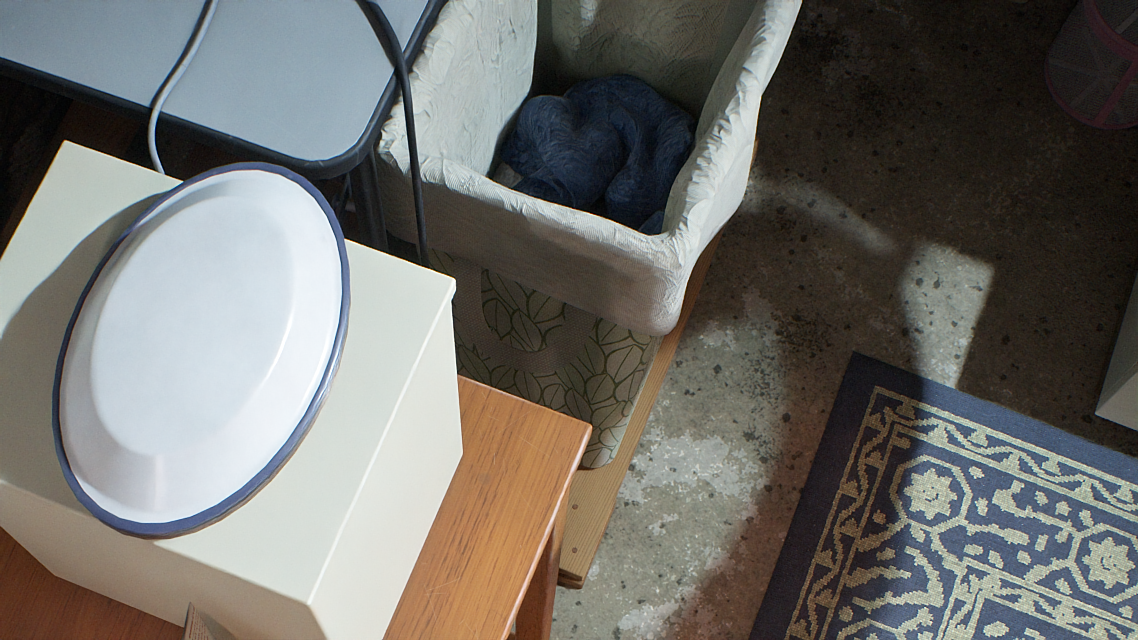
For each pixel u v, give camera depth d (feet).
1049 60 6.039
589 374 4.577
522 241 3.788
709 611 5.519
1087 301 5.793
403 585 3.080
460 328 4.672
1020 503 5.581
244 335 2.226
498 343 4.352
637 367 4.467
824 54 6.067
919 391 5.691
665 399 5.717
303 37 3.273
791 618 5.491
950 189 5.914
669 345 5.628
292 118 3.224
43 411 2.352
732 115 3.693
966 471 5.614
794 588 5.517
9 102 5.743
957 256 5.844
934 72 6.042
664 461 5.658
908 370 5.732
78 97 3.288
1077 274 5.820
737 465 5.651
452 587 3.107
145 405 2.201
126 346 2.220
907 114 5.996
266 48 3.268
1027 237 5.861
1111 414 5.501
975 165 5.938
